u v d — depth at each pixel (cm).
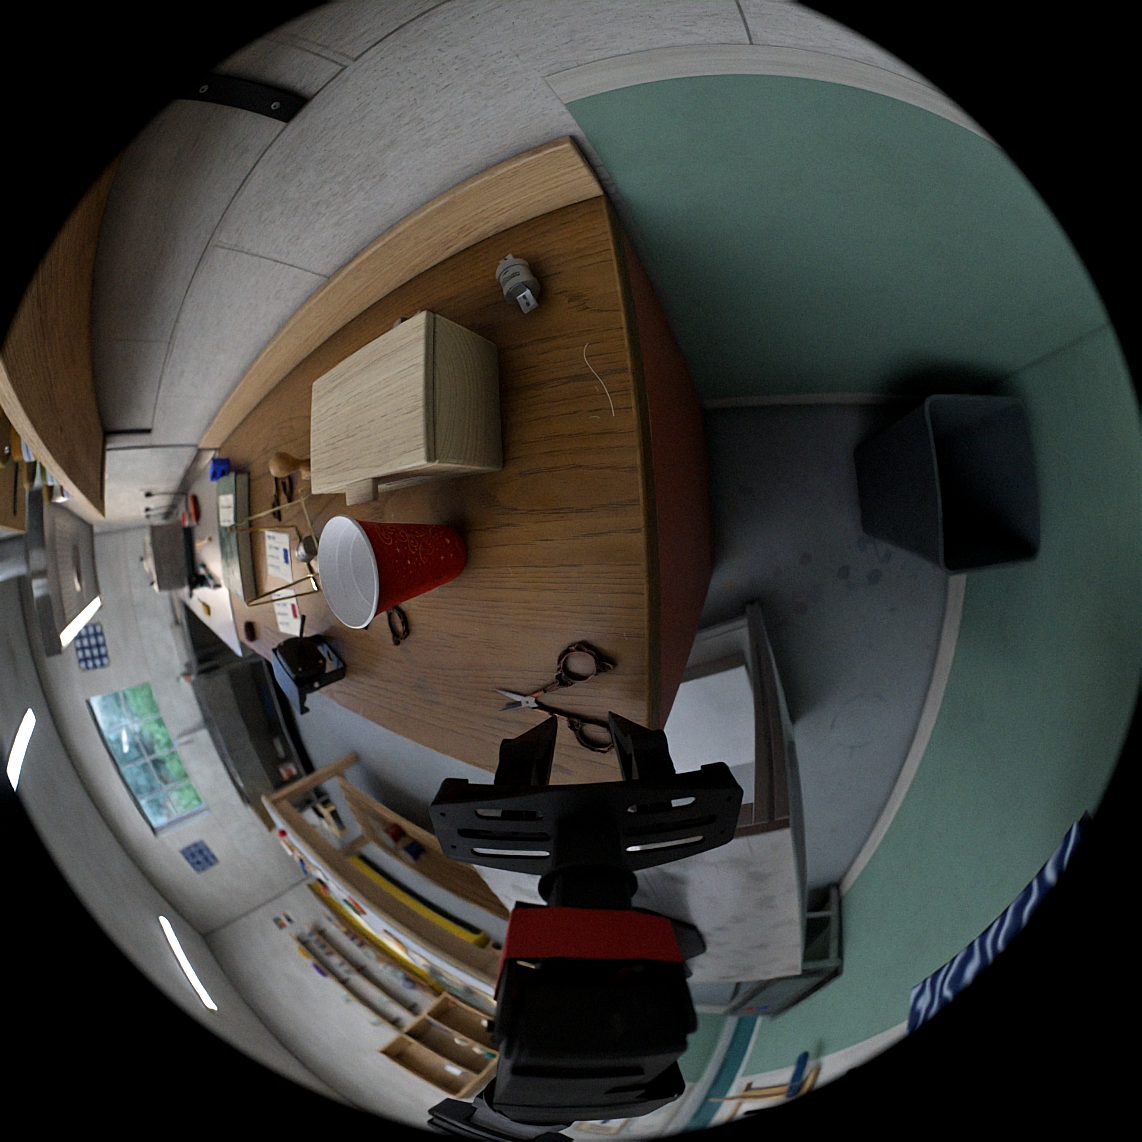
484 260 27.0
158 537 89.7
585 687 27.9
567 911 8.3
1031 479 26.2
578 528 26.5
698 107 10.7
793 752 81.3
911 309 28.9
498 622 30.7
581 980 7.1
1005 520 36.7
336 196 16.7
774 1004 51.6
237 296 23.7
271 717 278.0
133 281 10.1
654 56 6.4
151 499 101.3
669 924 8.0
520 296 24.2
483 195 20.3
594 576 26.4
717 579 106.2
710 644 94.8
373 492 24.0
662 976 5.9
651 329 31.5
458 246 27.0
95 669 115.1
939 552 39.2
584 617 27.1
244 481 55.4
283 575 50.6
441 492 31.8
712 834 13.6
